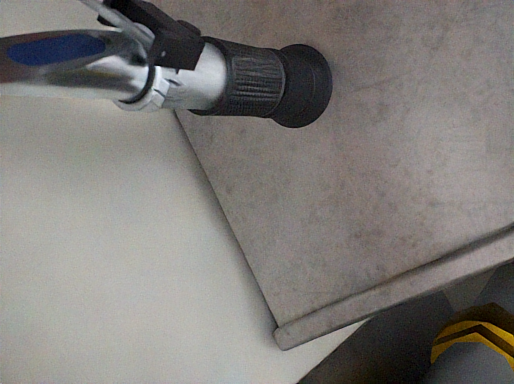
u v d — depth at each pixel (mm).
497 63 206
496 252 206
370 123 237
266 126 269
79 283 218
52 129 247
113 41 152
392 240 238
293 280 270
